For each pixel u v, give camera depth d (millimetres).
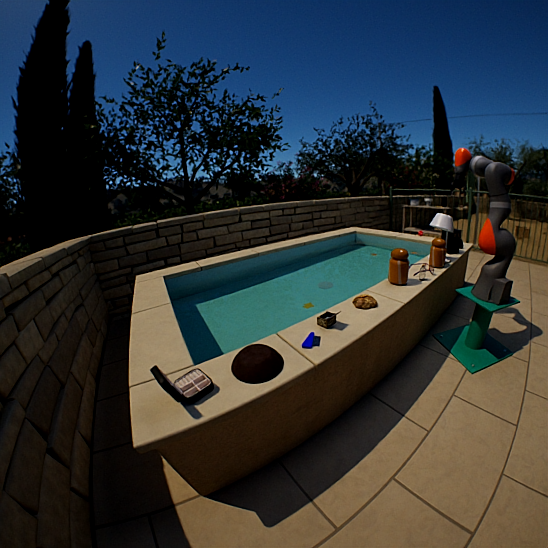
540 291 1581
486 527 258
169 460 473
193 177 5896
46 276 867
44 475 310
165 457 467
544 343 950
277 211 3060
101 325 1672
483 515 306
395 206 4788
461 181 1255
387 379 1128
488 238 973
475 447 581
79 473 485
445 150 11447
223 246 2736
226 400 553
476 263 2679
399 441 746
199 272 1903
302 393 721
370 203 4207
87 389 952
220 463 583
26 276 656
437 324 1535
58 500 287
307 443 825
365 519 457
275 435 701
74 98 3551
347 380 881
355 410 968
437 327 1499
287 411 701
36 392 509
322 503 549
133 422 451
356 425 881
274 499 580
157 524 431
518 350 1004
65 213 3251
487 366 983
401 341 1144
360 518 465
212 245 2650
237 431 591
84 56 3313
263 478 671
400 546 327
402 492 521
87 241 1764
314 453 771
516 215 8065
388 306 970
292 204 3150
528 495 269
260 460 695
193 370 636
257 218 2913
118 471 611
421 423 801
